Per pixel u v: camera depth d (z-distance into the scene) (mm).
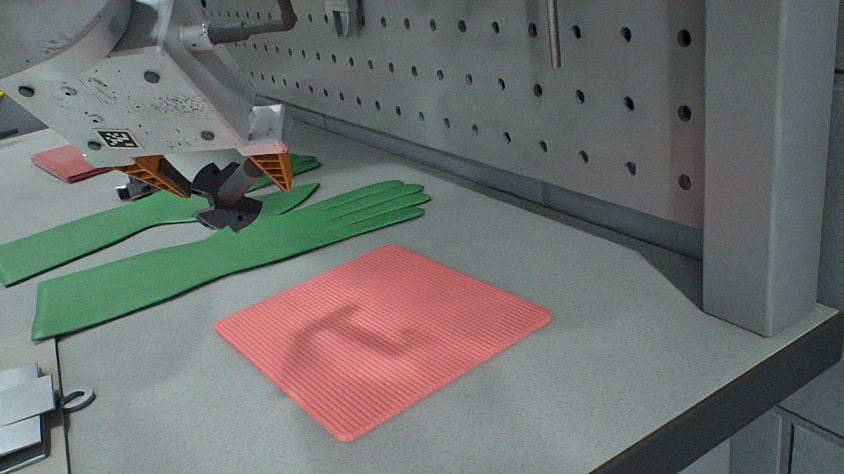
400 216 567
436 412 344
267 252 544
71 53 265
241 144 333
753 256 344
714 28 321
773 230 331
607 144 425
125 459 349
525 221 532
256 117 349
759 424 449
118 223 668
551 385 349
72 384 422
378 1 597
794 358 351
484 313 414
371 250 528
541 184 556
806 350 355
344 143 807
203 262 551
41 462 353
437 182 640
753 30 305
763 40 303
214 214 418
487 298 430
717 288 370
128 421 378
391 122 650
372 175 687
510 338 386
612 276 436
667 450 314
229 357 421
